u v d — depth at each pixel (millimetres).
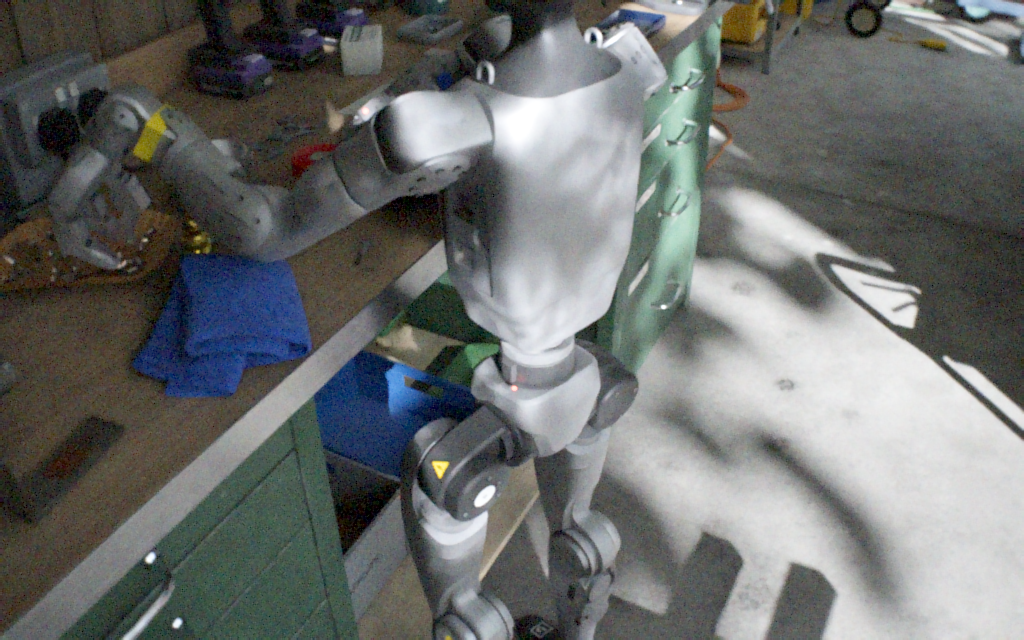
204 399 796
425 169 763
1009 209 2951
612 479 1943
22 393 803
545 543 1797
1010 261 2665
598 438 1236
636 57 904
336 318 899
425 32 1656
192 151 848
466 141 772
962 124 3576
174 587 794
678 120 1921
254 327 813
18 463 724
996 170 3210
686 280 2397
